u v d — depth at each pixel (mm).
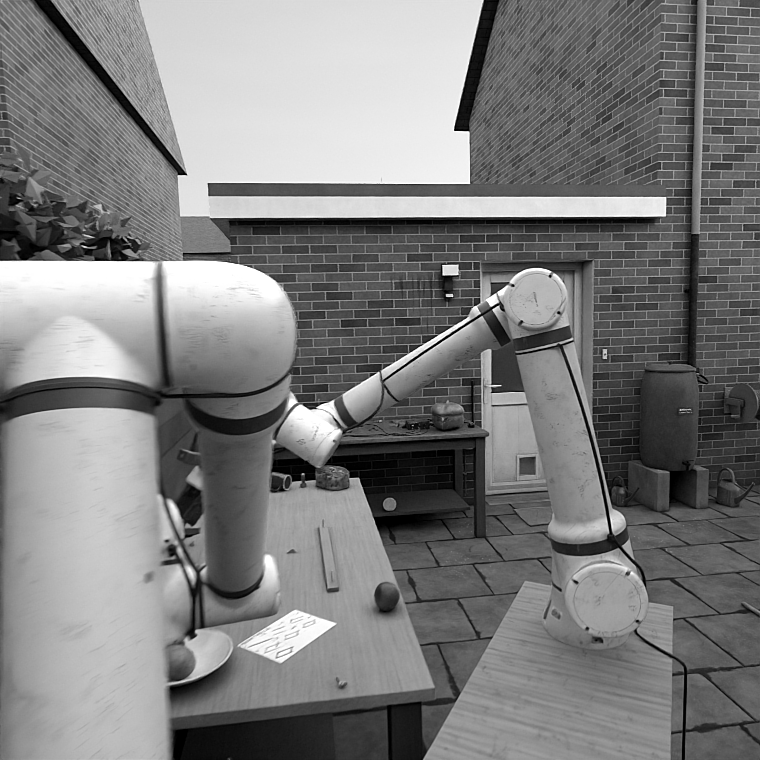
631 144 5444
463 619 3207
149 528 481
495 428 5360
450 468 5082
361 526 2282
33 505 440
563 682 1233
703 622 3108
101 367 482
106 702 415
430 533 4503
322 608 1638
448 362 1351
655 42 5022
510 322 1196
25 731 401
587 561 1164
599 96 5977
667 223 5127
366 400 1390
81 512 443
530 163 7805
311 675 1329
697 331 5271
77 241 2539
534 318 1135
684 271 5195
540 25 7314
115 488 462
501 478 5417
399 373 1371
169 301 508
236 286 532
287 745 2028
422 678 1307
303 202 4561
